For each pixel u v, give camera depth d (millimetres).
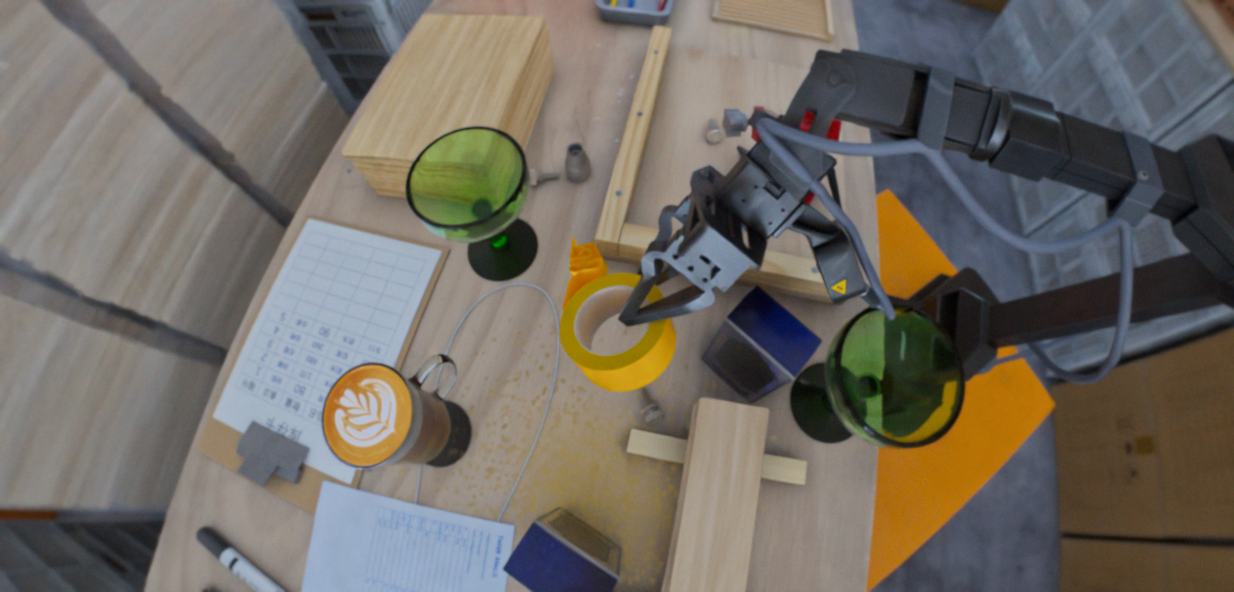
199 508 384
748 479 345
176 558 360
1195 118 750
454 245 514
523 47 521
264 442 409
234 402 431
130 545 801
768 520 389
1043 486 1062
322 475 403
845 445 415
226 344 705
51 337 397
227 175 753
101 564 656
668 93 588
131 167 479
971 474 502
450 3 717
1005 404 538
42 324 385
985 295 550
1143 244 908
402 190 524
